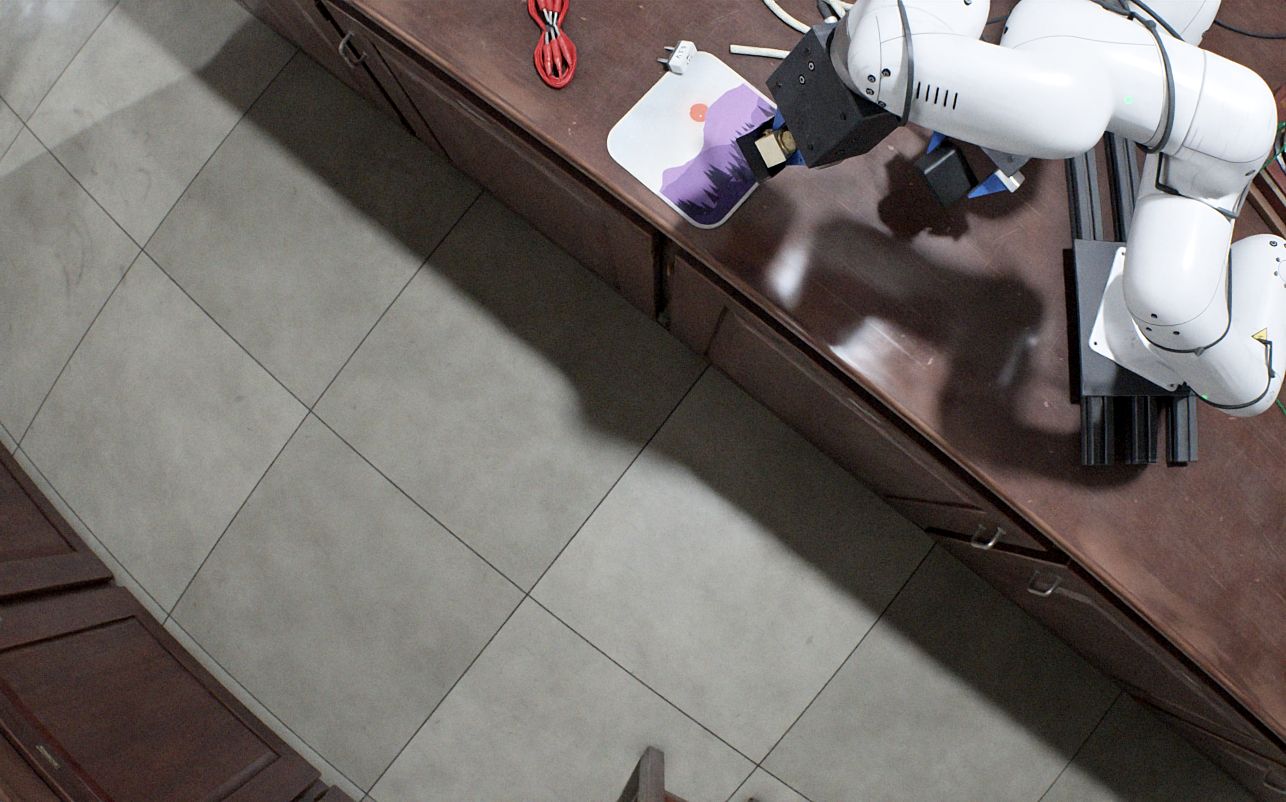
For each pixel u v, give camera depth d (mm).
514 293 1896
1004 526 1143
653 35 1026
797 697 1816
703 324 1422
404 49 1153
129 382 1873
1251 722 1064
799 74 680
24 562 1472
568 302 1895
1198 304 563
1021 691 1816
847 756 1802
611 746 1804
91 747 1191
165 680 1555
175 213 1913
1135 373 953
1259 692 949
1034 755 1800
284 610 1826
